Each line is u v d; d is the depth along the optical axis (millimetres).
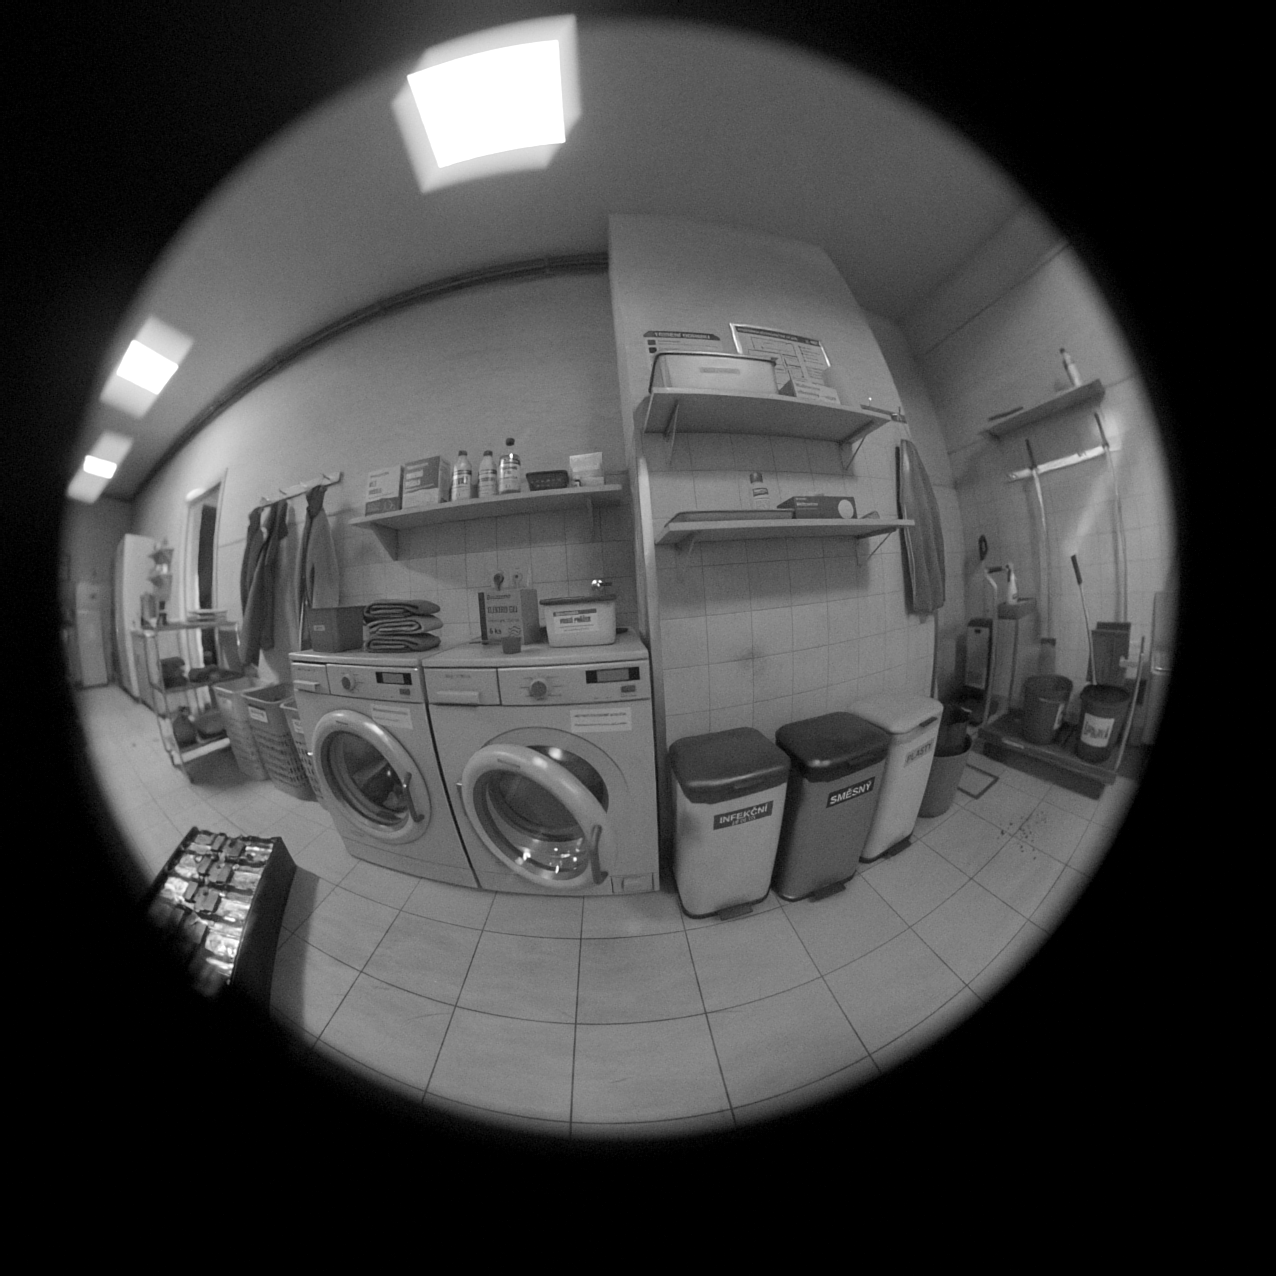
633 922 644
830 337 1061
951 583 1454
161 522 1243
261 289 676
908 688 1004
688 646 983
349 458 1366
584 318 1436
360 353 1392
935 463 1485
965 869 370
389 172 477
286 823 734
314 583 1188
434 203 772
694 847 653
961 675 1435
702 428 979
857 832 609
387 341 1400
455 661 775
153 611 1183
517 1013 293
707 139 560
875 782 616
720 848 643
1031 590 921
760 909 613
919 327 1347
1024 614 767
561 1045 210
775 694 985
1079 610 555
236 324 756
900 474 1002
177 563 1244
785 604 998
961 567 1463
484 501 1152
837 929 435
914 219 598
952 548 1464
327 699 754
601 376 1423
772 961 408
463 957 447
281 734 953
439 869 740
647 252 1050
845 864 604
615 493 1211
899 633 1011
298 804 904
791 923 522
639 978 431
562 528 1387
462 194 774
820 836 612
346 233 704
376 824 715
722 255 1064
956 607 1450
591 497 1239
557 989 389
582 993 381
